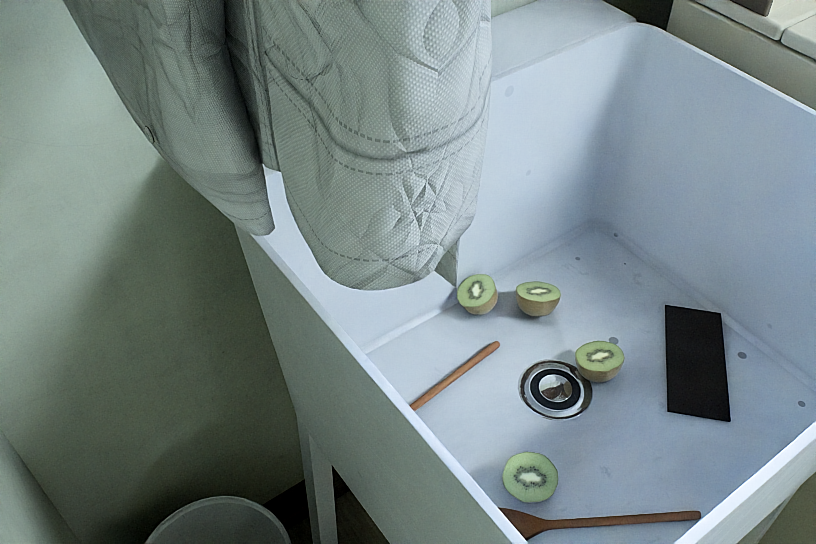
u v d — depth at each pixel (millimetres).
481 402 924
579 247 1109
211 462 1174
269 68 242
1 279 767
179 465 1130
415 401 911
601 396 929
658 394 930
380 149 211
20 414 887
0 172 701
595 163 1064
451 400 926
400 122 204
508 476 819
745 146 890
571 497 836
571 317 1017
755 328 980
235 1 286
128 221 819
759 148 876
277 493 1349
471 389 937
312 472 1055
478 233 991
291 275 643
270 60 239
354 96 203
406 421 548
